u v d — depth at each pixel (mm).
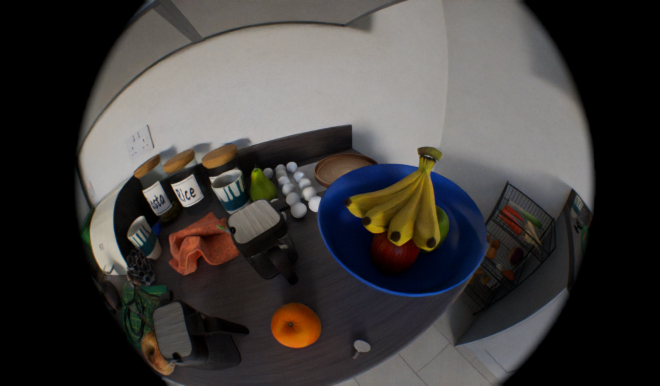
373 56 508
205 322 85
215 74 317
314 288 209
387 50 514
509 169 553
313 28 370
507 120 485
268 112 461
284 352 121
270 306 180
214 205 383
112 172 167
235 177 346
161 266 186
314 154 590
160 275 166
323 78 483
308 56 421
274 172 522
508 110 456
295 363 109
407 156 886
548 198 290
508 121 481
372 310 174
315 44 406
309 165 546
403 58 561
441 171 1068
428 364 395
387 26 449
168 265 196
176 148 346
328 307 183
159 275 165
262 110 448
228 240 279
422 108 764
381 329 148
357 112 607
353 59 486
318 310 179
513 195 546
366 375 431
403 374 386
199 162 413
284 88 445
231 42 287
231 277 213
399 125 743
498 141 585
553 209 247
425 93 722
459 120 801
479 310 570
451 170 980
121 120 148
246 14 202
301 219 337
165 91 242
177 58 212
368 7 247
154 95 220
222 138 424
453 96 771
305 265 244
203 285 186
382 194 211
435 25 509
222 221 316
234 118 416
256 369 89
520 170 478
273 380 79
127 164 224
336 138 599
